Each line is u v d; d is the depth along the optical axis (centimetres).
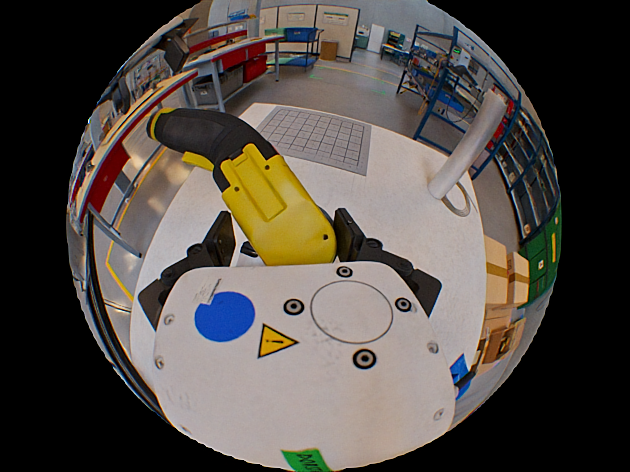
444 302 21.5
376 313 5.1
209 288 5.6
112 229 84.2
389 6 248.2
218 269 6.7
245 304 5.1
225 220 11.3
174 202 25.8
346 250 11.6
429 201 29.9
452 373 15.0
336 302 5.5
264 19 232.6
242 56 123.7
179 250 22.3
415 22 294.8
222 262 10.2
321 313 5.1
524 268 47.1
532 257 83.8
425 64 542.2
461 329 19.1
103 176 43.3
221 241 10.3
